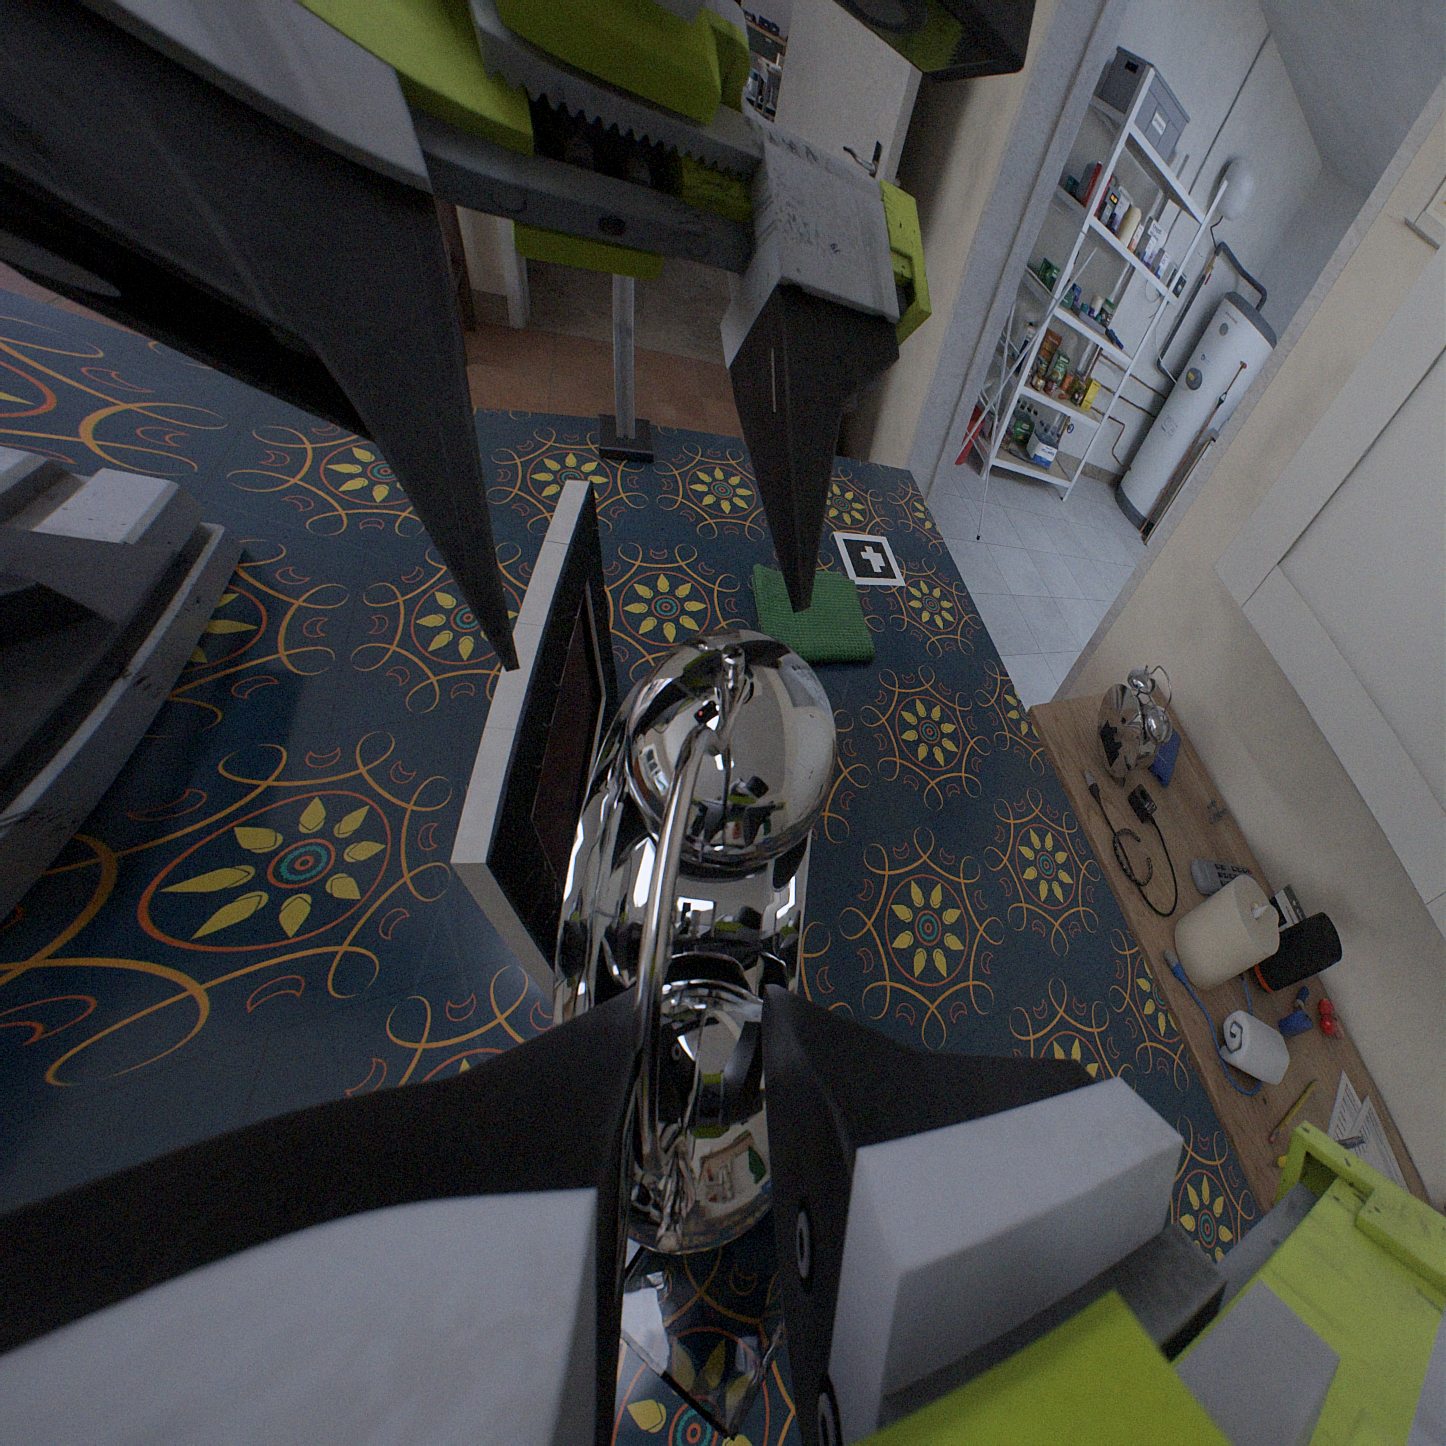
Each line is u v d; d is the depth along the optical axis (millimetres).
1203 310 3449
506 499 391
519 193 71
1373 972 740
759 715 94
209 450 275
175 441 269
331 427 323
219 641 233
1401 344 469
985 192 1253
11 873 174
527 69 62
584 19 59
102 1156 158
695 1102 76
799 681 104
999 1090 56
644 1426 190
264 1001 185
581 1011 82
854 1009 357
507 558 367
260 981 187
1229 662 894
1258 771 872
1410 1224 55
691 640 99
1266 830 870
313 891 209
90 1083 163
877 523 679
